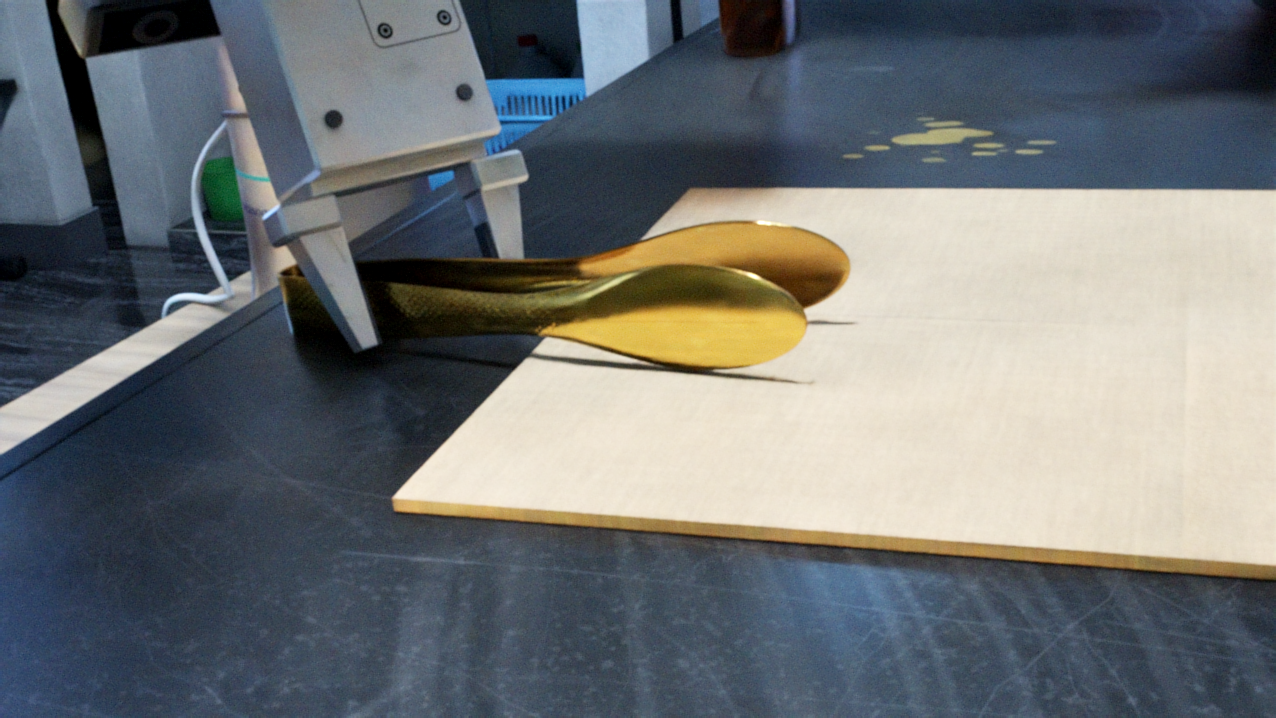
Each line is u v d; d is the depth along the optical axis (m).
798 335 0.484
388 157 0.543
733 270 0.487
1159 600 0.369
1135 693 0.336
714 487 0.432
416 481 0.452
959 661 0.353
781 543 0.410
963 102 0.818
